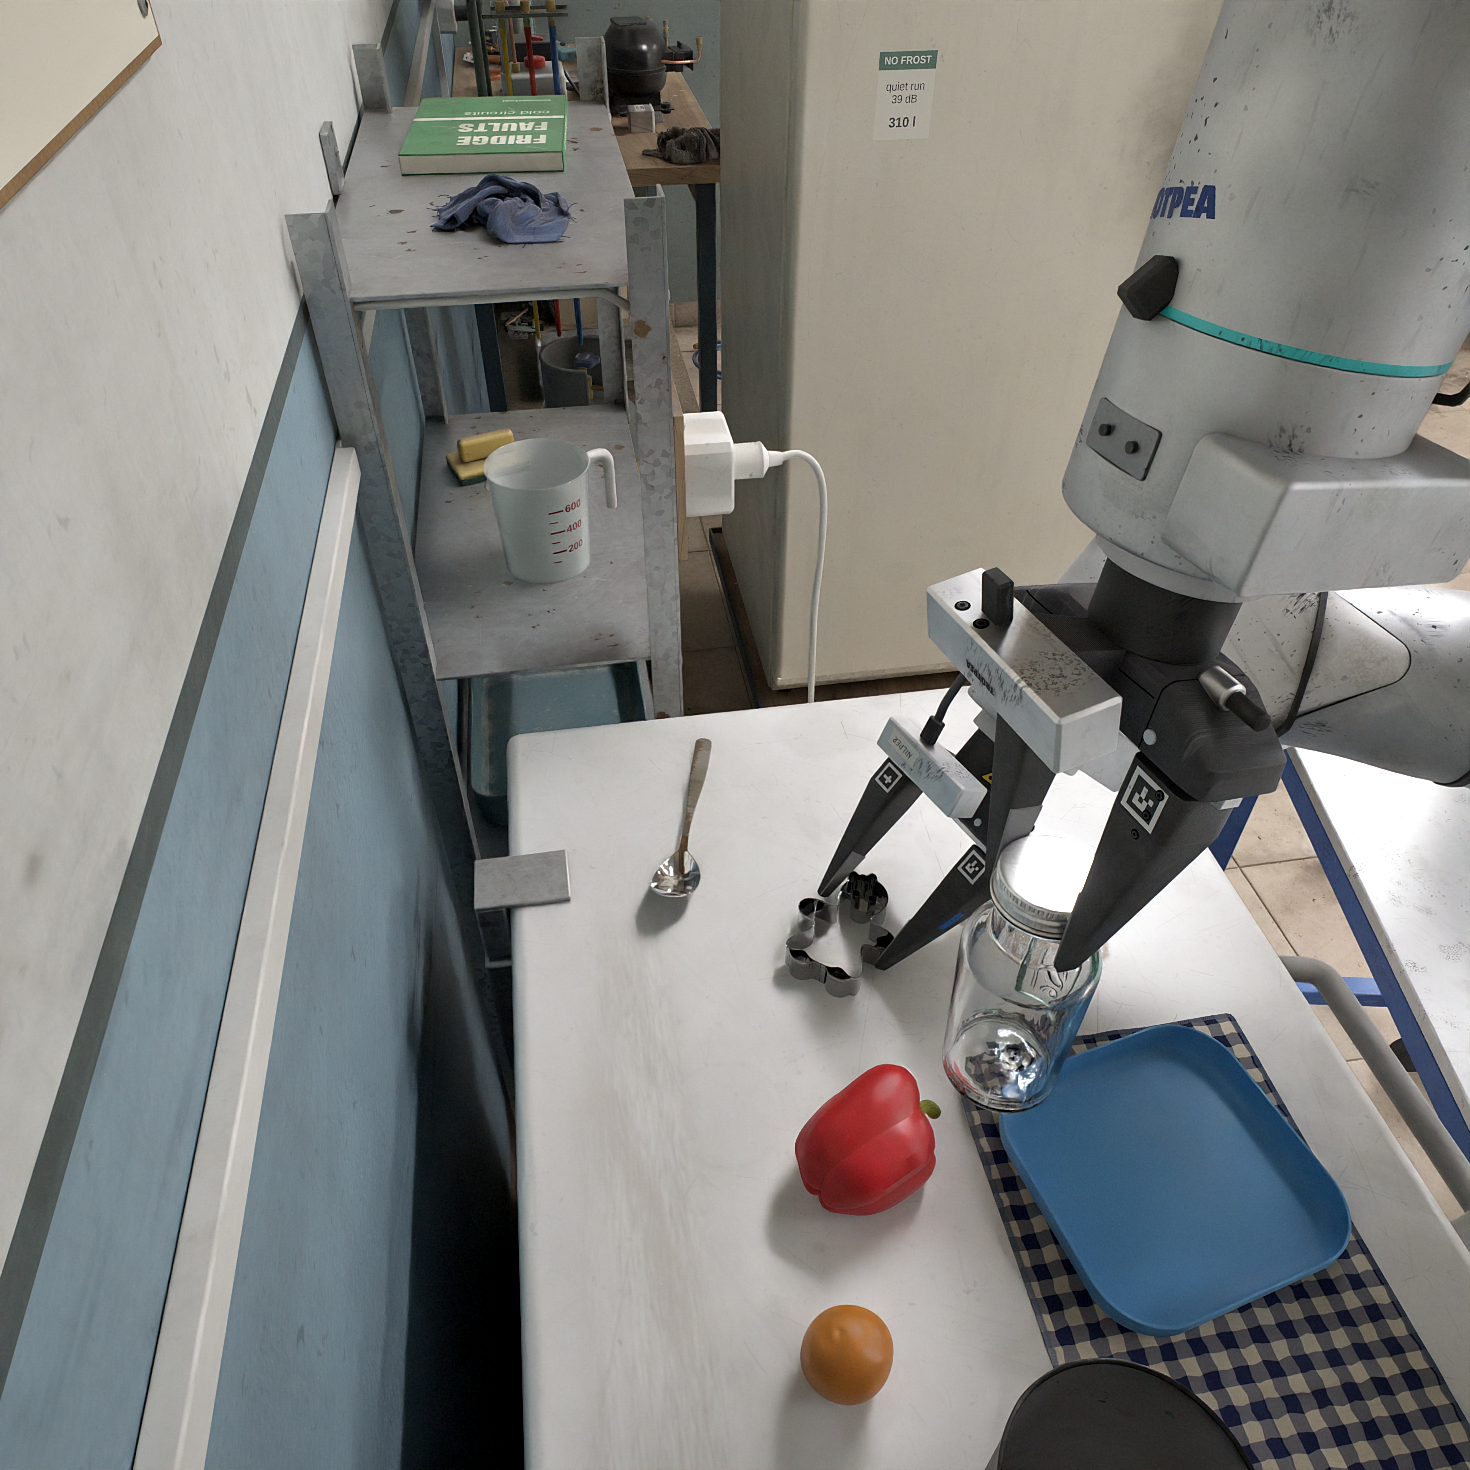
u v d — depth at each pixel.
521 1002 0.821
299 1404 0.542
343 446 0.889
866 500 1.825
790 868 0.916
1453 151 0.279
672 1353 0.643
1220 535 0.323
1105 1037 0.797
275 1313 0.522
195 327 0.566
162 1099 0.423
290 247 0.803
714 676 2.457
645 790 0.982
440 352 1.817
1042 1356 0.643
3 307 0.367
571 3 3.191
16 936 0.332
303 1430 0.543
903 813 0.874
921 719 1.053
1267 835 2.112
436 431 1.428
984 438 1.784
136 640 0.447
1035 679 0.375
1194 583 0.371
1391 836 1.092
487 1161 1.307
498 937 0.904
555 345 2.451
